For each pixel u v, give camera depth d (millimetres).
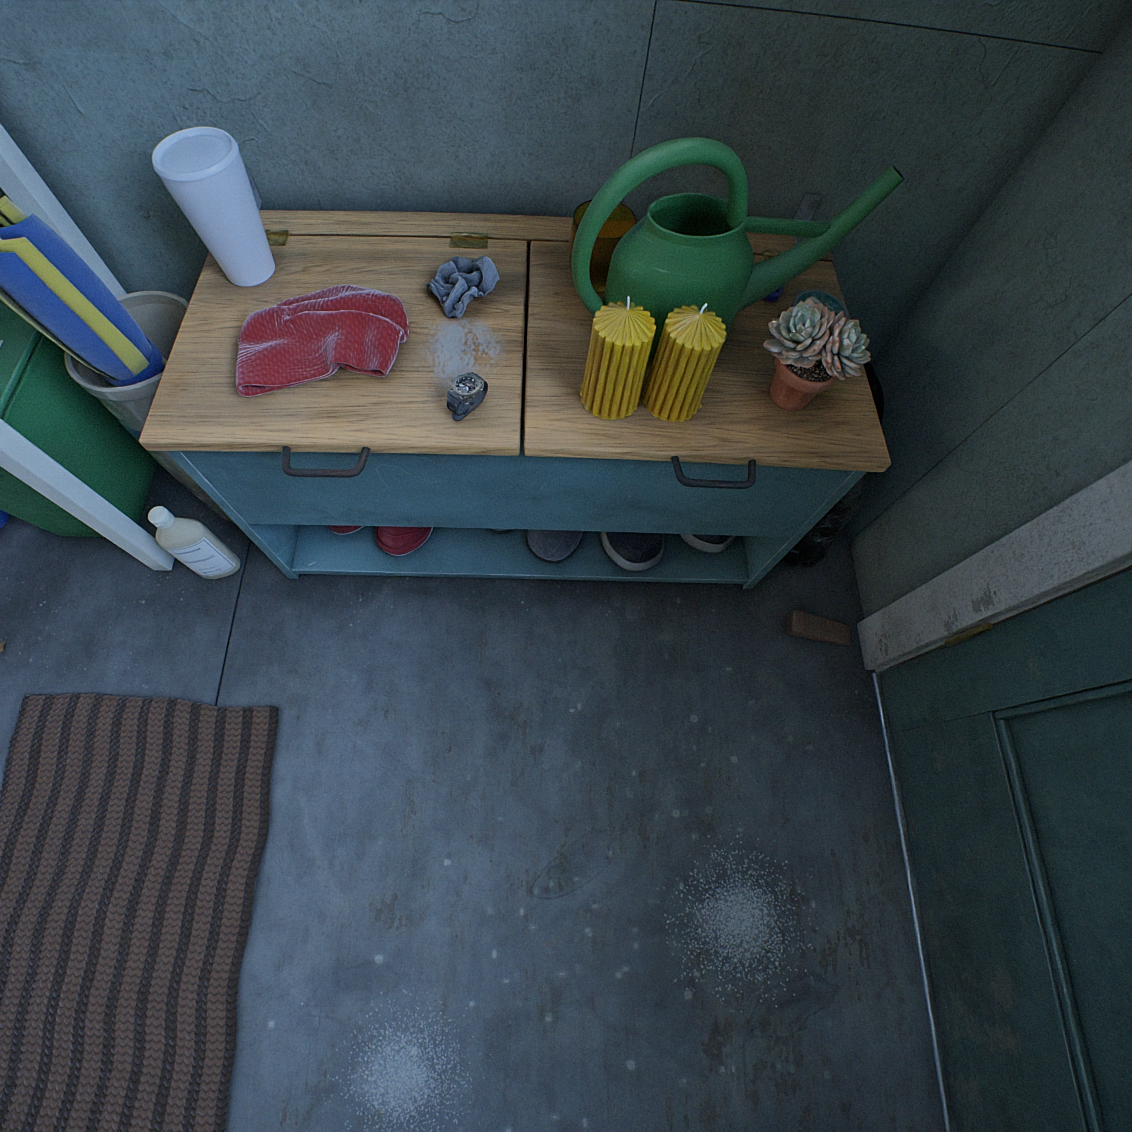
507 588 1051
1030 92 615
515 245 744
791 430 649
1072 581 617
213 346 658
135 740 910
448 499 770
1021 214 693
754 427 648
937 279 857
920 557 904
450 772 926
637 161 492
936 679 859
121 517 890
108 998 771
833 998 823
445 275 693
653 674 1004
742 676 1010
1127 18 545
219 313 678
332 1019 785
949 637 831
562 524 836
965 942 765
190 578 1029
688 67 611
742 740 967
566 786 927
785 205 764
